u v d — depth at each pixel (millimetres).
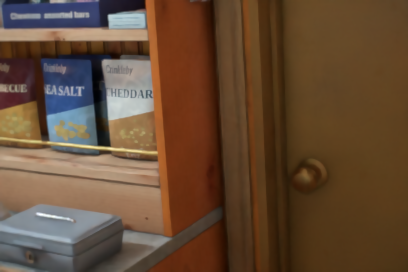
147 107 1421
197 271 1468
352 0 1394
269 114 1477
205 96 1451
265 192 1487
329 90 1460
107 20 1408
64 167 1465
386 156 1434
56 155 1546
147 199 1387
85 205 1467
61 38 1392
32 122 1591
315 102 1481
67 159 1510
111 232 1294
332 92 1458
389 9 1364
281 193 1528
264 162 1472
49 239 1233
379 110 1419
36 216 1328
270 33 1457
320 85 1467
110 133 1487
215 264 1532
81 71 1493
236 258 1541
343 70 1436
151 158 1453
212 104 1477
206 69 1447
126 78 1439
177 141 1370
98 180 1435
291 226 1574
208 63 1453
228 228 1534
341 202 1504
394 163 1429
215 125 1494
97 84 1552
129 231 1422
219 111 1482
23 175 1532
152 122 1426
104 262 1281
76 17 1413
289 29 1471
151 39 1294
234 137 1476
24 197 1546
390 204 1453
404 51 1369
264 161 1472
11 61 1592
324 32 1437
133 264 1270
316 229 1547
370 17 1385
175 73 1349
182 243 1408
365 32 1397
